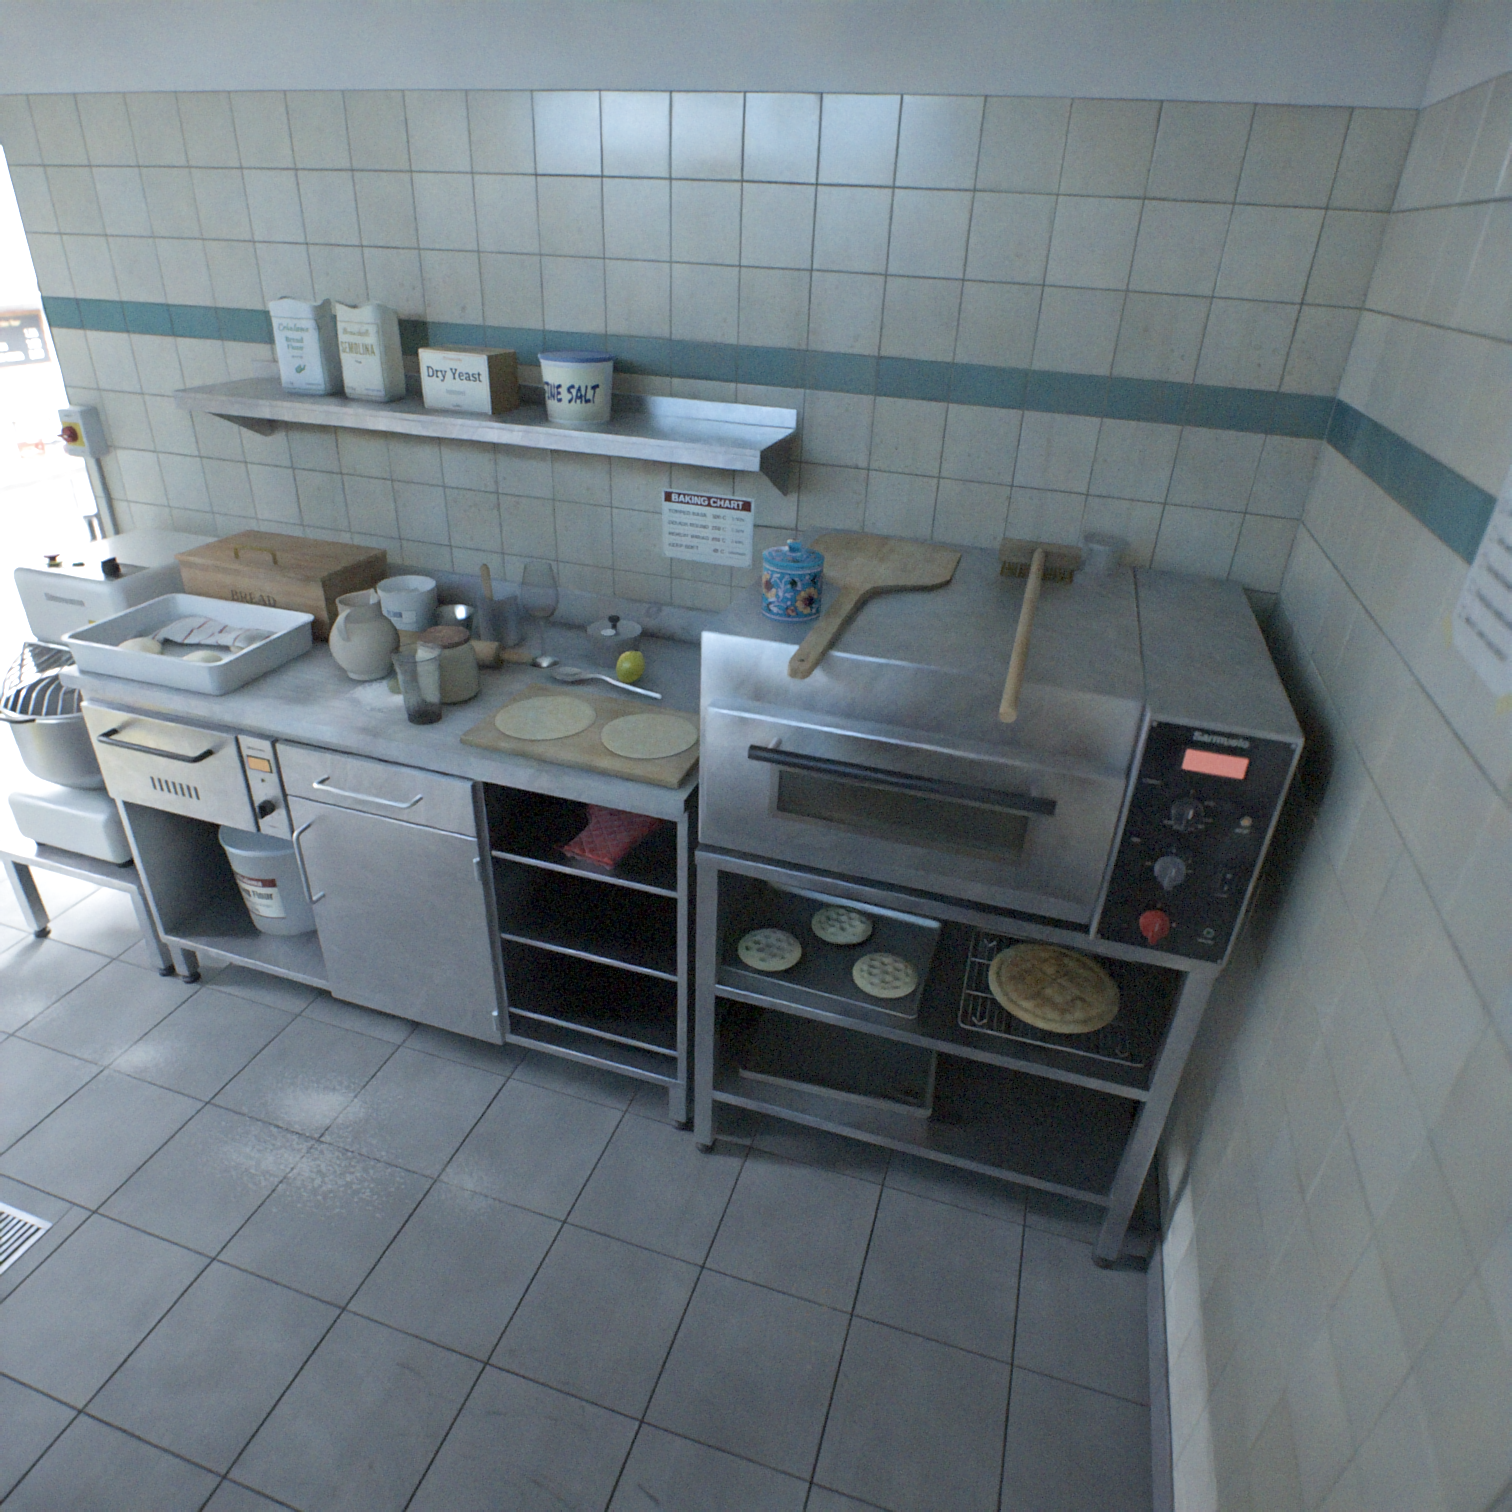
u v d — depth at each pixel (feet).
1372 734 4.174
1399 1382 2.908
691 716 6.393
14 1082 7.178
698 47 5.862
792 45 5.713
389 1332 5.710
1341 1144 3.684
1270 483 6.008
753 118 5.950
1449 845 3.268
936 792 4.644
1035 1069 5.714
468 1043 7.771
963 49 5.476
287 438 8.012
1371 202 5.235
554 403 6.468
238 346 7.752
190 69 6.844
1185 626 5.415
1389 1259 3.124
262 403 6.906
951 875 5.074
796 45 5.707
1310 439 5.840
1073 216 5.687
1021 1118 6.530
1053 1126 6.481
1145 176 5.494
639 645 7.577
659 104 6.069
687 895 6.036
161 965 8.189
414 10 6.235
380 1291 5.928
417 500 7.903
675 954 6.593
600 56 6.041
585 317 6.819
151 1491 4.905
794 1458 5.216
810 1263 6.235
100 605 7.474
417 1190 6.568
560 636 7.668
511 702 6.458
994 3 5.337
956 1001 6.142
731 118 5.985
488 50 6.215
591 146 6.299
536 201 6.563
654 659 7.347
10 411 12.900
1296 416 5.803
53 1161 6.602
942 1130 6.415
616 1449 5.214
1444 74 4.694
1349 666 4.631
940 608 5.486
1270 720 4.371
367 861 6.670
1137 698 4.518
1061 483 6.378
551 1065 7.610
